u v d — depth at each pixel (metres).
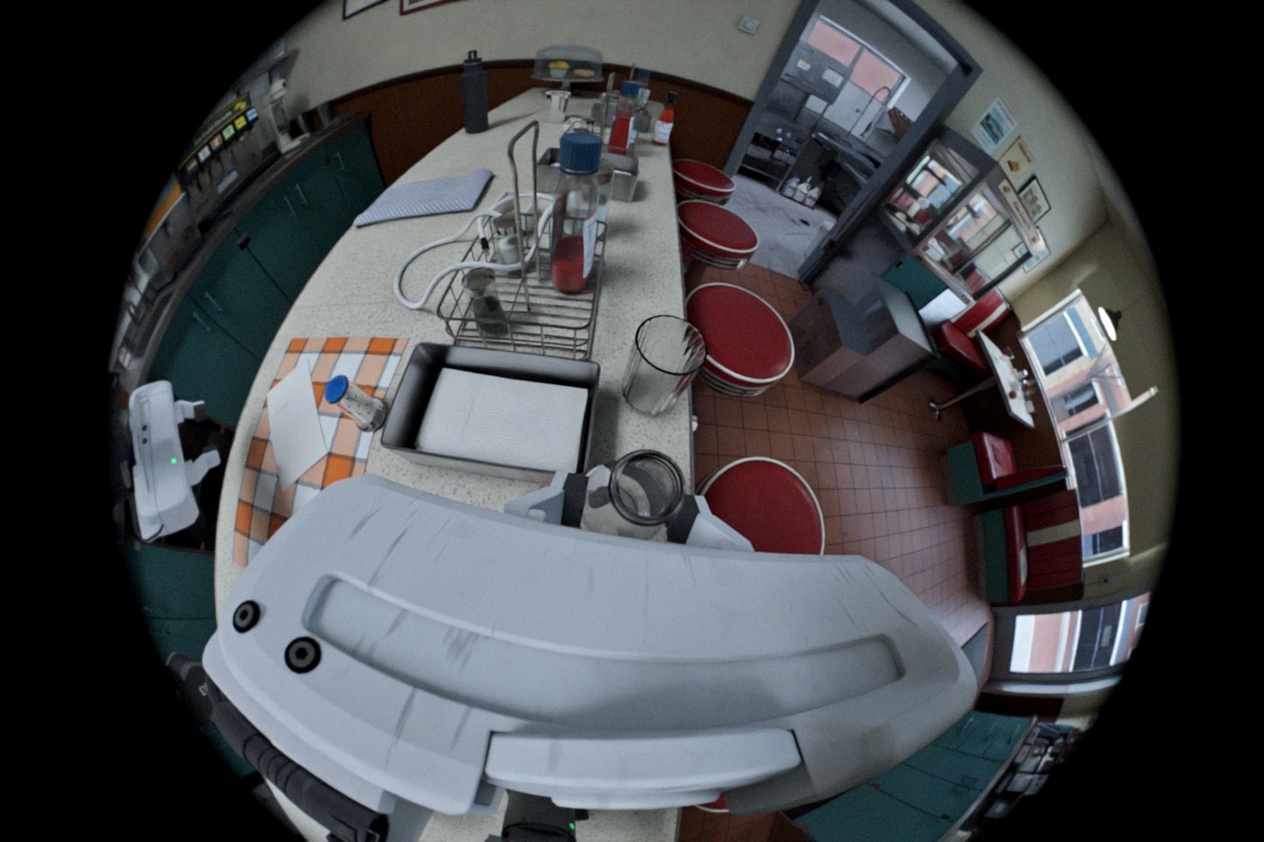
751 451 1.402
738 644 0.054
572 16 0.500
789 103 1.995
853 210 1.432
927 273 1.222
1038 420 1.339
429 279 0.335
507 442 0.269
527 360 0.271
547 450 0.276
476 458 0.257
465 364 0.279
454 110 0.857
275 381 0.229
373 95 0.572
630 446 0.316
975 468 1.453
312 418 0.234
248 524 0.164
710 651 0.052
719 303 0.778
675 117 1.043
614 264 0.408
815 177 2.924
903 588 0.072
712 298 0.777
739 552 0.087
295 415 0.227
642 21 0.548
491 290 0.262
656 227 0.468
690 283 1.237
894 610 0.066
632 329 0.371
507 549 0.066
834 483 1.454
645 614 0.059
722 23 0.526
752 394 0.798
